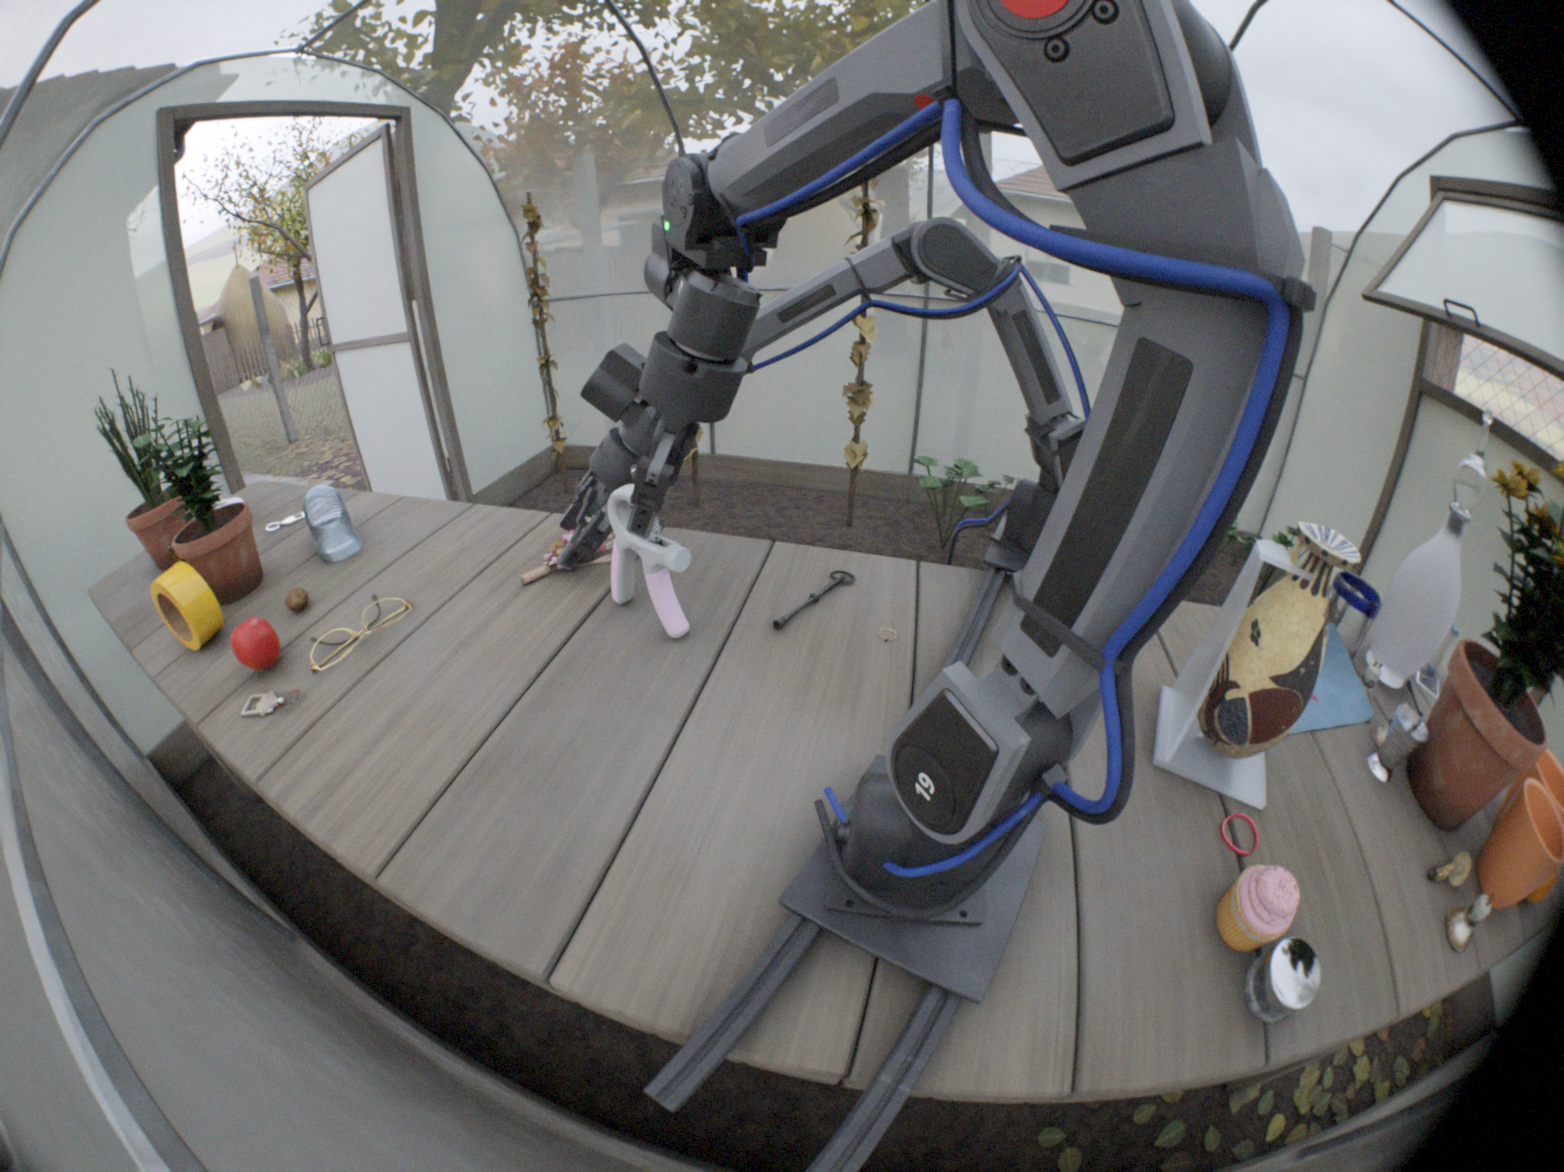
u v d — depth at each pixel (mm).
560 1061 652
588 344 2469
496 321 2237
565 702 469
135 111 544
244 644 459
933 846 231
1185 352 91
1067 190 94
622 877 323
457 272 1938
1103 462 124
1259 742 268
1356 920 140
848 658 500
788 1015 237
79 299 636
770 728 434
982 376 1933
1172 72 52
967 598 567
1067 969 225
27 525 620
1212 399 90
